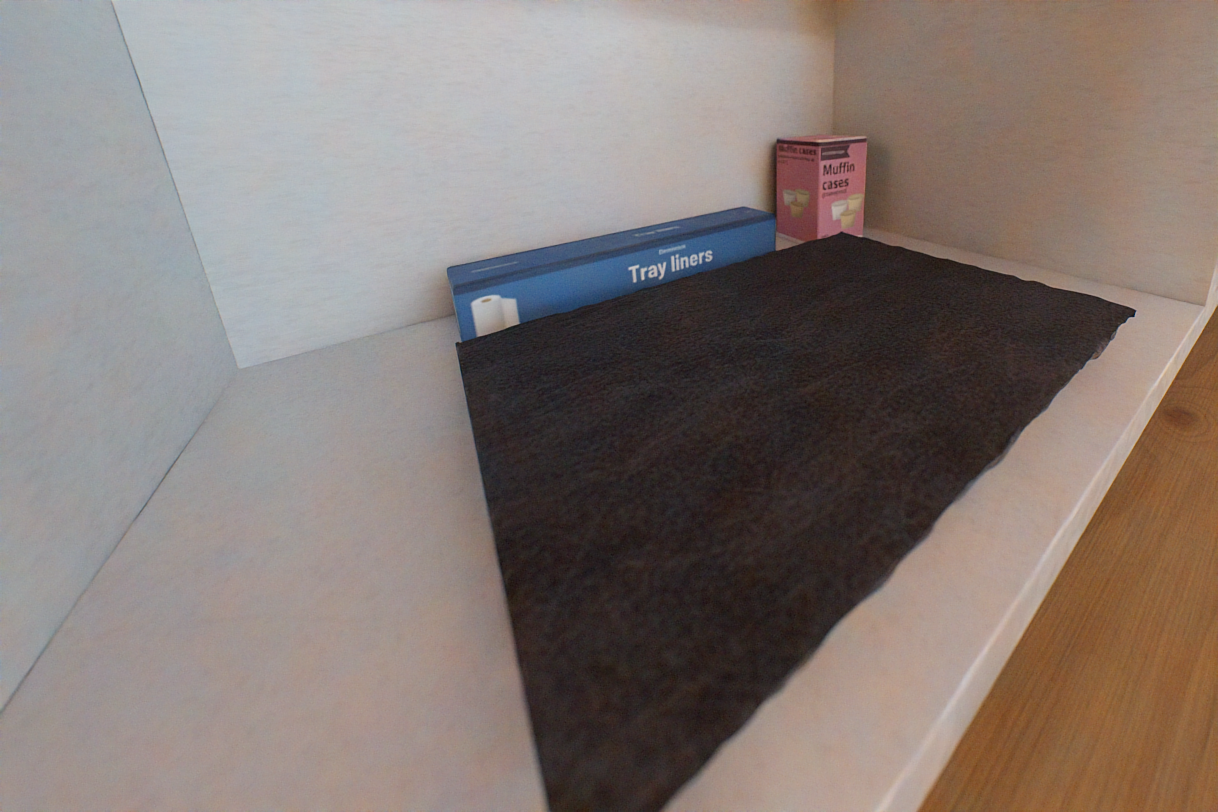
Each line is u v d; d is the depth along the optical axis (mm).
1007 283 346
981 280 353
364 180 350
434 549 185
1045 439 232
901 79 560
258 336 330
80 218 209
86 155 221
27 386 167
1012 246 485
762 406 214
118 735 131
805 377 236
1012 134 467
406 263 377
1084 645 240
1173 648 237
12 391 162
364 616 161
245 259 318
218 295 314
